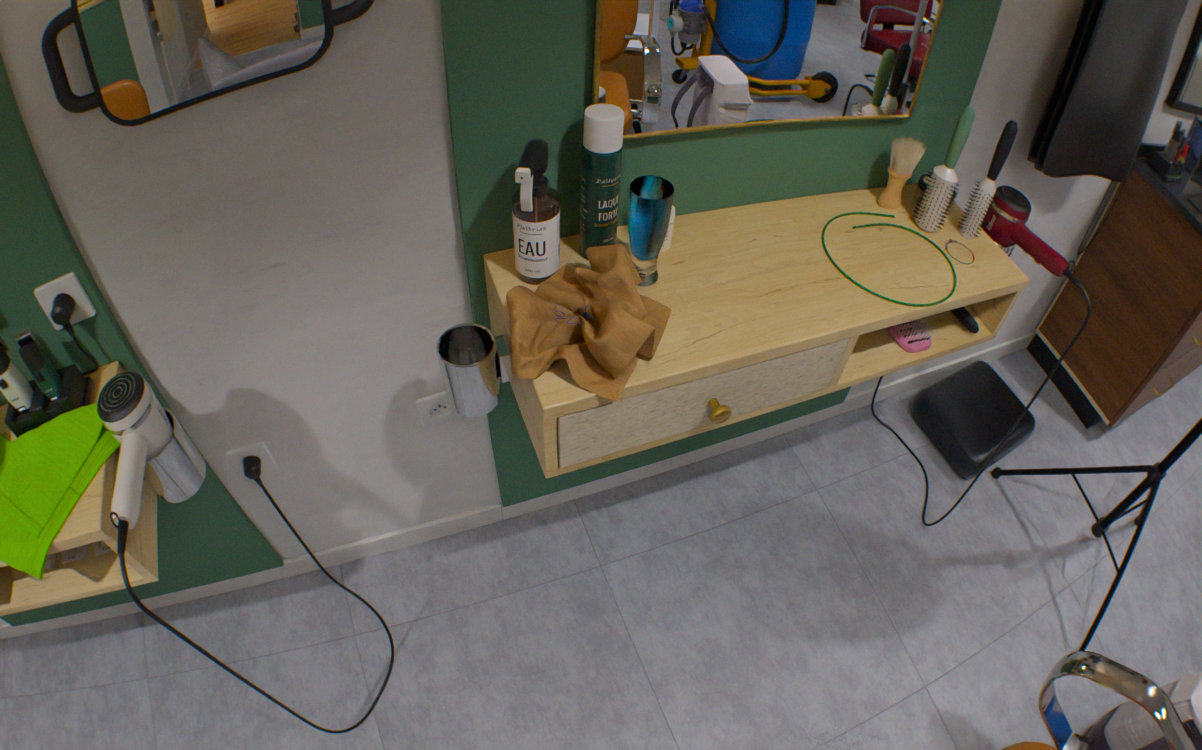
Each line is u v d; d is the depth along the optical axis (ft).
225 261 2.653
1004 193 3.457
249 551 4.304
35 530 2.029
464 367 2.808
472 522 5.124
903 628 4.771
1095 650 4.521
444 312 3.444
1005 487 5.617
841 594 4.963
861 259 3.293
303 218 2.677
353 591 4.799
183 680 4.142
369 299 3.182
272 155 2.379
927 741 4.169
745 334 2.903
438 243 3.090
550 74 2.536
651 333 2.588
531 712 4.330
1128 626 4.632
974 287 3.240
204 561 4.192
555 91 2.609
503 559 5.063
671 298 3.019
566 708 4.363
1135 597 4.816
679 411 2.994
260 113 2.212
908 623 4.796
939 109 3.391
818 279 3.166
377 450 4.099
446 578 4.932
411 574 4.930
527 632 4.707
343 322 3.224
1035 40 3.197
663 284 3.074
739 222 3.409
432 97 2.488
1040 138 3.719
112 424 2.190
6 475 2.167
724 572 5.071
